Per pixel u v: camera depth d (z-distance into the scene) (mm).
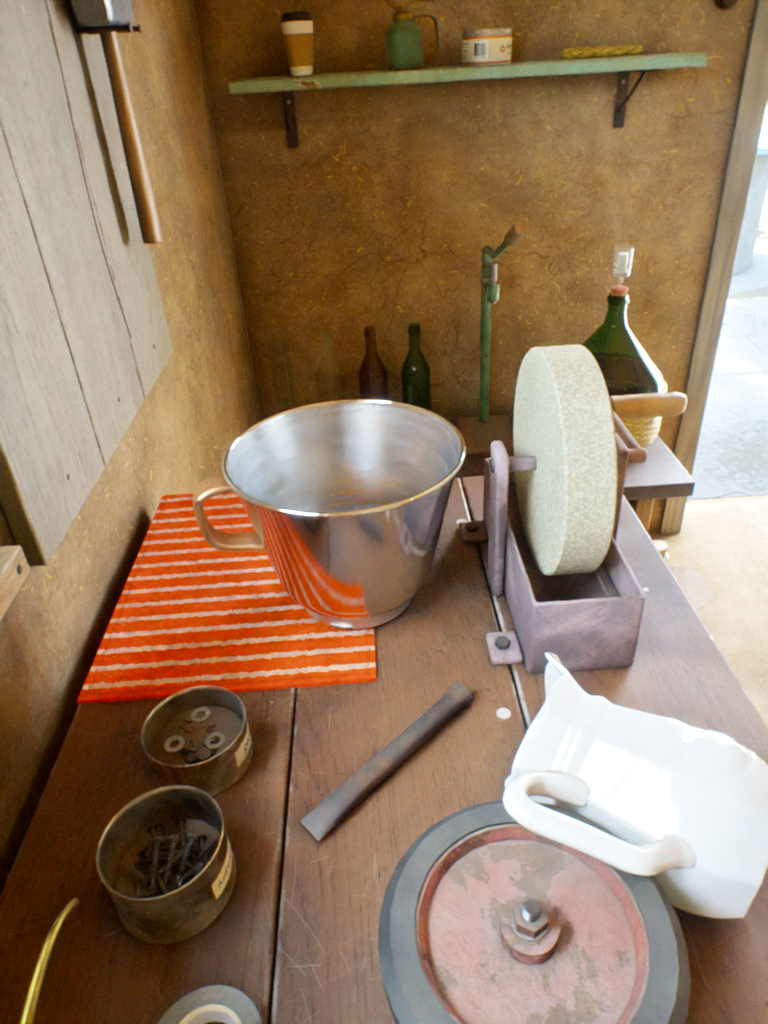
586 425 593
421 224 1754
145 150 1085
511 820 453
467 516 899
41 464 629
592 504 600
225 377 1567
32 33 672
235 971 464
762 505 2390
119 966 470
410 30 1426
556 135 1664
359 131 1638
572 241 1794
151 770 599
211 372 1430
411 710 639
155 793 518
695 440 2102
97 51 843
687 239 1807
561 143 1673
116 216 869
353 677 671
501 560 737
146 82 1115
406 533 631
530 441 716
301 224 1739
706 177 1730
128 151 848
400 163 1678
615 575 690
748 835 422
